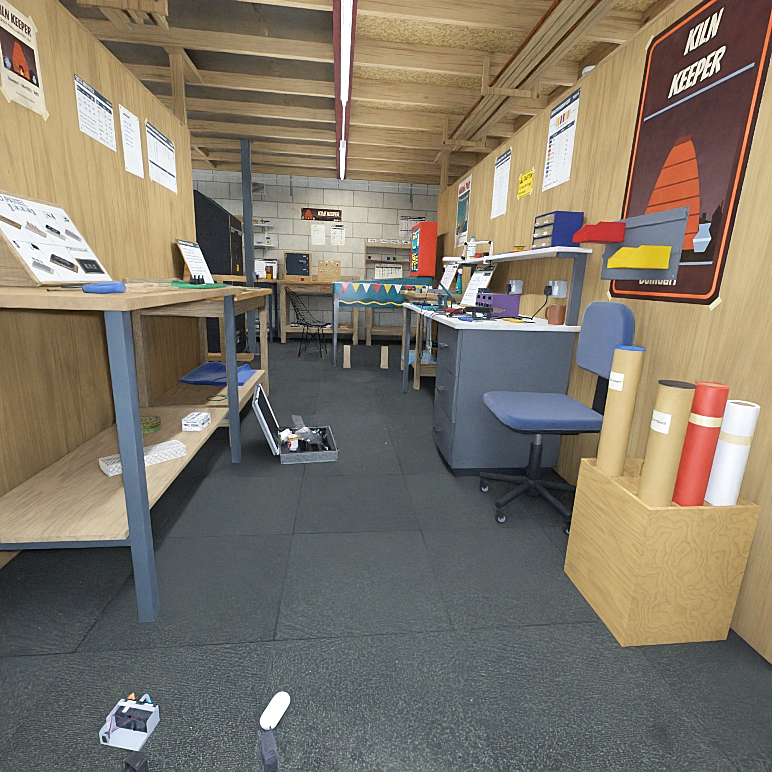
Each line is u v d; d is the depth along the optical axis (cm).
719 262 130.5
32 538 109.6
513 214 286.1
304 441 253.9
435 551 156.8
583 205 203.9
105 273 166.3
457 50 297.0
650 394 158.8
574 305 203.6
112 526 115.0
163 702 98.0
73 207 173.7
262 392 252.1
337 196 641.4
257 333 618.9
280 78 339.8
